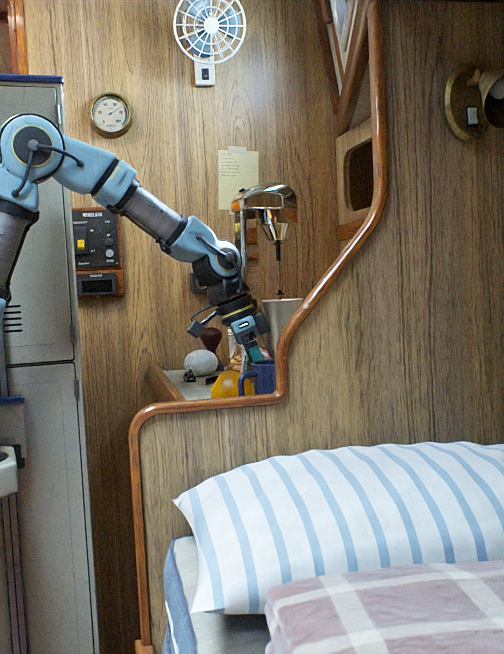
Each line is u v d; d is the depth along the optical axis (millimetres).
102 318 1915
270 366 1144
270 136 1970
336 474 784
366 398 1042
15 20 1821
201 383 1660
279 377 1014
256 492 788
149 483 990
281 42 1960
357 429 1043
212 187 1949
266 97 1962
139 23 1886
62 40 1853
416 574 566
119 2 1874
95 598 1452
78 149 1193
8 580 1365
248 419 1011
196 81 1905
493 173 1058
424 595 524
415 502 719
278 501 747
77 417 1418
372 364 1041
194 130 1930
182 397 1224
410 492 732
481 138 1051
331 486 758
